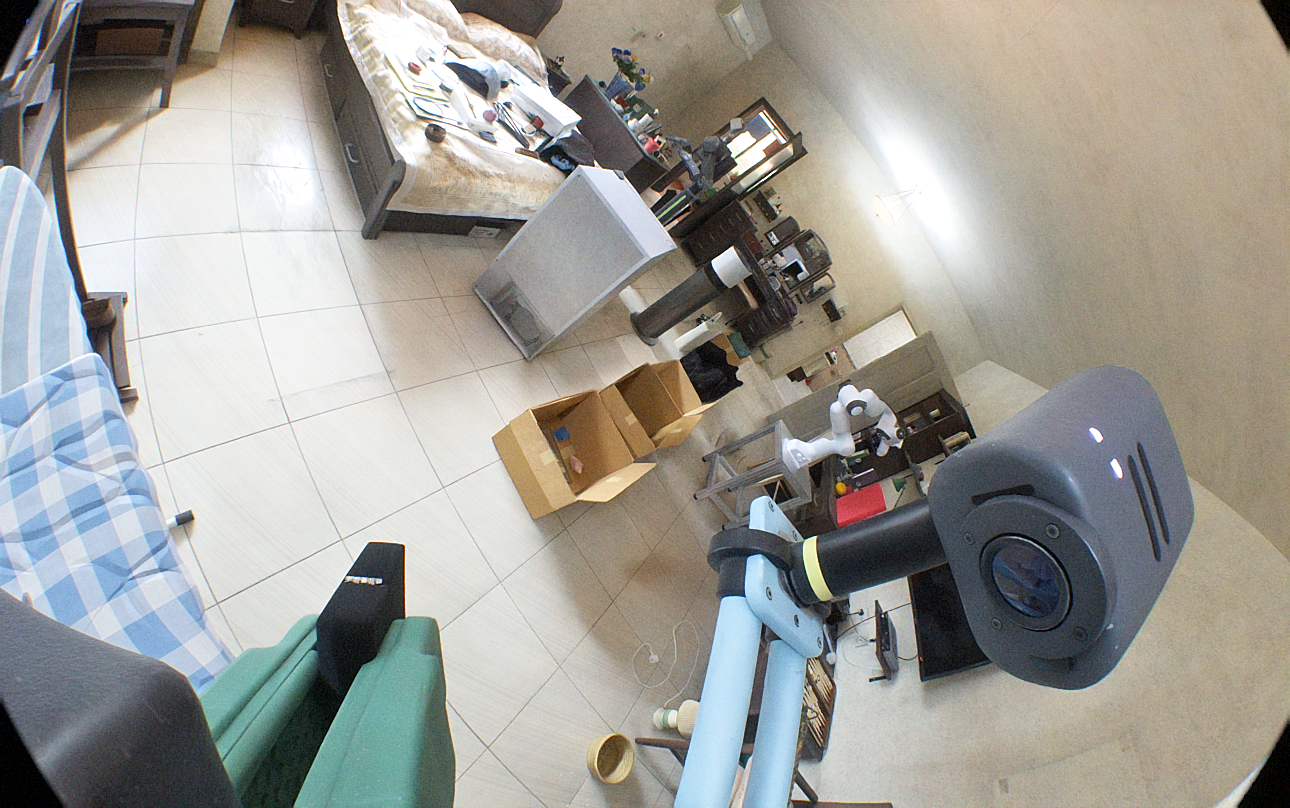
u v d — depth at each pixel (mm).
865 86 2860
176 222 745
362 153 1356
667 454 2498
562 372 2082
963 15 1124
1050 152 1217
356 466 1054
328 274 1222
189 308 751
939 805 756
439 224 1732
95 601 99
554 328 1758
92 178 443
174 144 744
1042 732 727
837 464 2919
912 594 1670
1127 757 380
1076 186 1165
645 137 2995
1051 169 1285
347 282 1280
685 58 4010
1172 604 635
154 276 661
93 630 87
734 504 2882
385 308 1383
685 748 1125
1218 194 388
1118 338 1334
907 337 6729
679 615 1855
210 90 889
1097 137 857
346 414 1097
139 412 557
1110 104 687
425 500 1193
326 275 1213
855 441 3835
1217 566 522
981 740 884
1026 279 2184
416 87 1349
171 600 158
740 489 2790
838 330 4905
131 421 530
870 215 4367
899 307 4467
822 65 3425
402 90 1276
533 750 987
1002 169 1737
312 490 911
